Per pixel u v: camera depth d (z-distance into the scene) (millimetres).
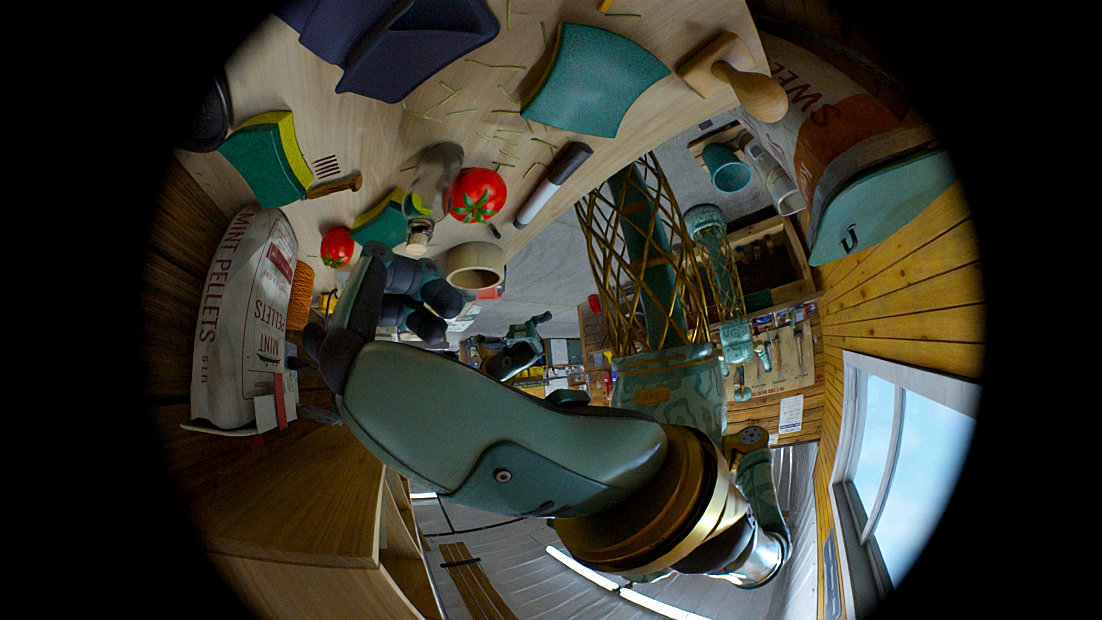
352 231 161
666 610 512
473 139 134
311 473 111
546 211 258
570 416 51
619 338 555
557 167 174
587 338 3850
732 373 1972
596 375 3656
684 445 54
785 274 1445
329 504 81
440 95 78
